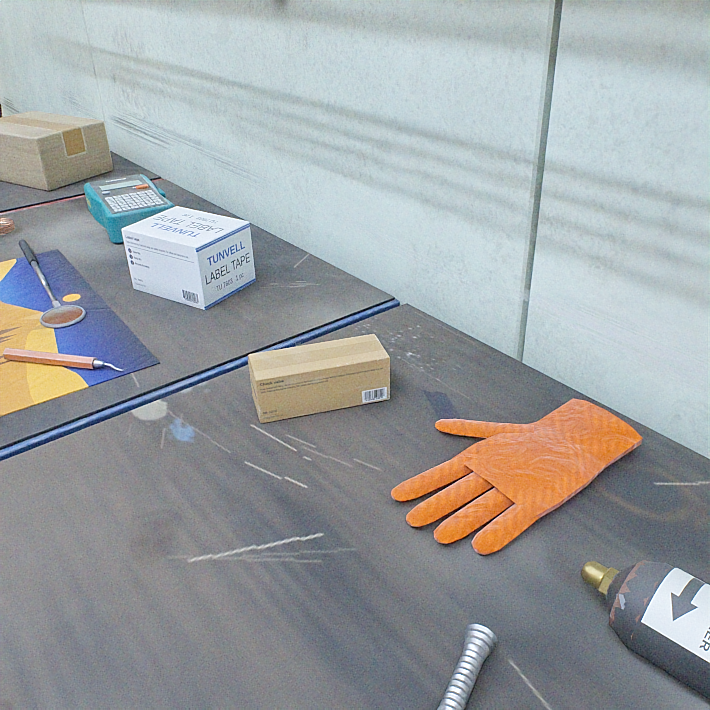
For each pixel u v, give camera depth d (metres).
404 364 0.750
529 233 0.696
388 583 0.496
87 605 0.486
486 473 0.573
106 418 0.694
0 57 2.095
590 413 0.635
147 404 0.696
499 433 0.624
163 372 0.748
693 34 0.509
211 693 0.427
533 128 0.647
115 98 1.458
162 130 1.321
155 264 0.882
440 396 0.696
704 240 0.554
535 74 0.626
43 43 1.722
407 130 0.783
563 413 0.643
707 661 0.392
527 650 0.447
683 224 0.563
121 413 0.702
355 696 0.423
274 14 0.911
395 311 0.857
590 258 0.646
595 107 0.591
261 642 0.457
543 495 0.551
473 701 0.418
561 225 0.660
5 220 1.142
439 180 0.769
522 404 0.681
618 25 0.552
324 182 0.948
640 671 0.432
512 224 0.706
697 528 0.534
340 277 0.947
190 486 0.590
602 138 0.595
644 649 0.418
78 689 0.431
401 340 0.795
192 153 1.249
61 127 1.325
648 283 0.606
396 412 0.675
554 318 0.705
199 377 0.746
